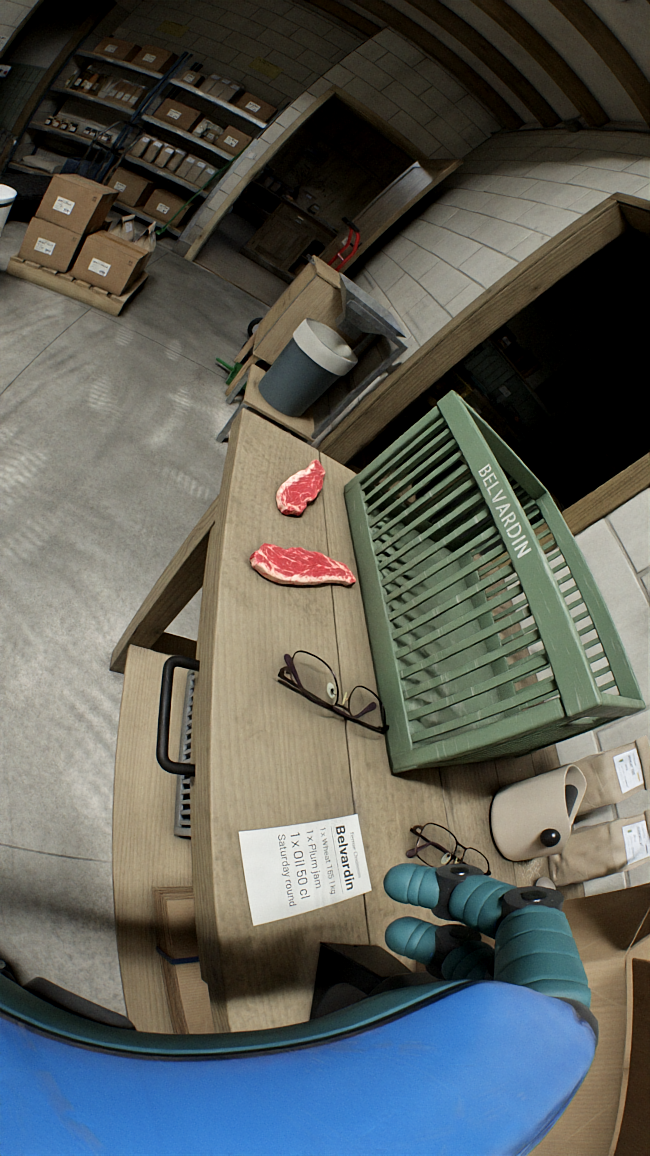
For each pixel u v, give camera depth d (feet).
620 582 2.297
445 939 0.264
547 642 0.959
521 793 1.396
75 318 4.920
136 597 3.810
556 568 1.927
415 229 7.019
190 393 6.069
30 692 2.613
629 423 13.849
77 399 4.339
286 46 4.452
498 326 4.520
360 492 1.813
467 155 6.747
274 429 1.818
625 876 1.547
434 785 1.336
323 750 1.111
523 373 12.635
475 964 0.224
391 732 1.271
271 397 5.718
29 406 3.737
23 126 3.727
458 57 3.567
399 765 1.195
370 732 1.272
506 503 1.183
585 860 1.408
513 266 4.065
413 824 1.171
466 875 0.304
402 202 6.544
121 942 1.568
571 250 3.489
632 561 2.263
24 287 4.312
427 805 1.259
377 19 2.992
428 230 6.469
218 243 11.819
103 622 3.423
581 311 11.018
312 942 0.735
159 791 2.401
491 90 4.340
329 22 3.658
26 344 4.003
